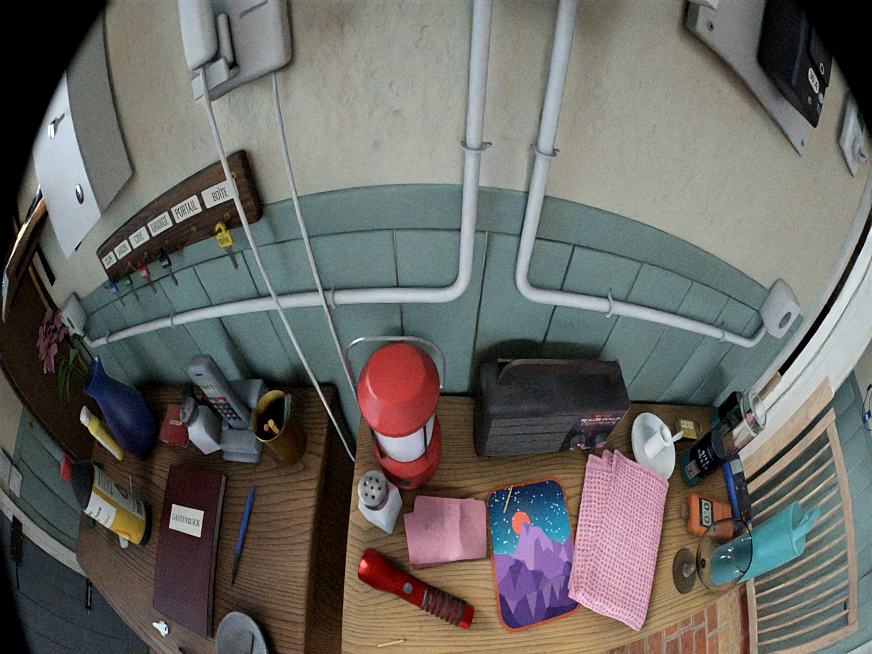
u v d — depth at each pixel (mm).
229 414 403
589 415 404
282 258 329
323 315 409
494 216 304
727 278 310
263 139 221
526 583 409
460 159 264
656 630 368
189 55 87
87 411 282
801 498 708
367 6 146
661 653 963
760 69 75
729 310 355
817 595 439
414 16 159
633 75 171
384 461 424
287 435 400
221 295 356
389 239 325
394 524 437
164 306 346
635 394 554
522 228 313
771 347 397
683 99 168
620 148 232
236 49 121
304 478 441
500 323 426
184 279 318
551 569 418
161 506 382
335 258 339
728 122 160
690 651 940
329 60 178
